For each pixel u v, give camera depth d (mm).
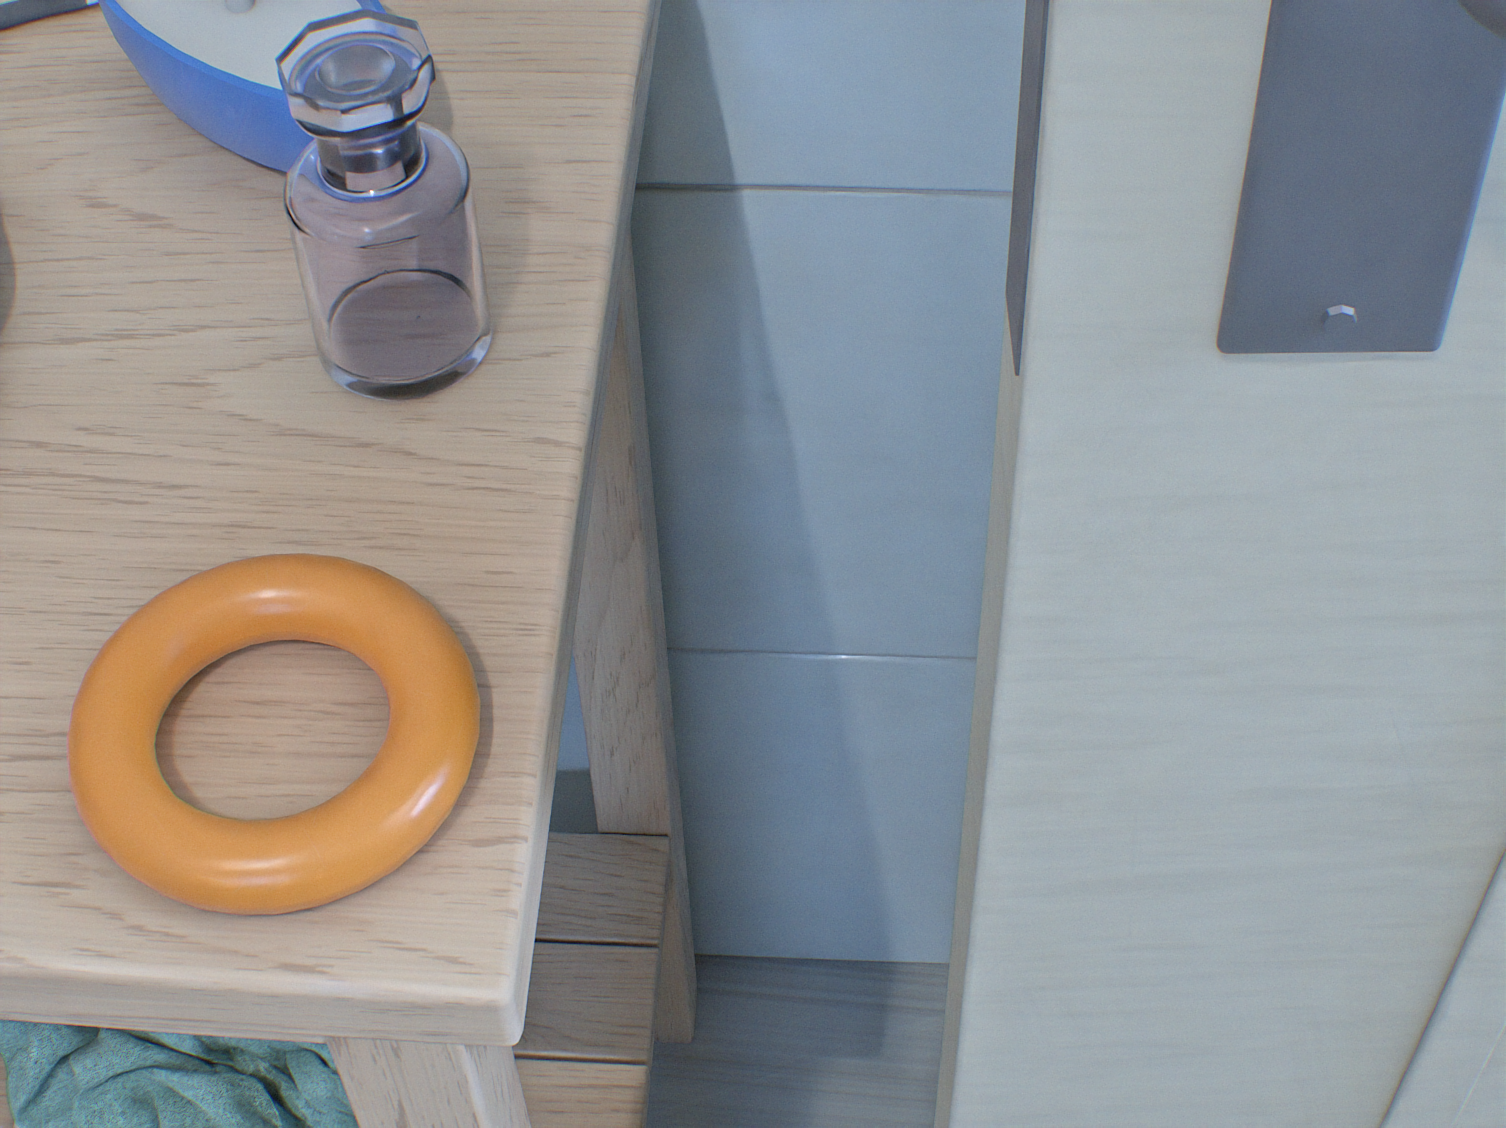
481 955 537
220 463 633
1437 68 366
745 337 986
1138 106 379
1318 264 401
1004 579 479
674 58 871
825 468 1047
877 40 858
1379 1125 682
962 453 1033
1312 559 471
